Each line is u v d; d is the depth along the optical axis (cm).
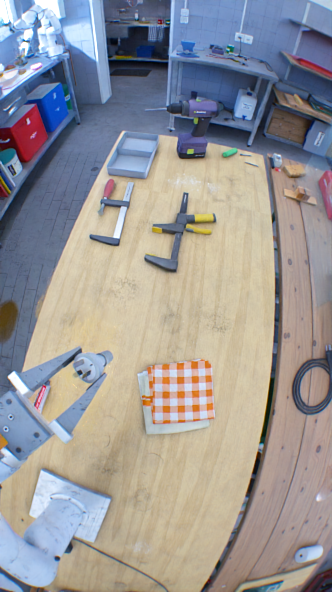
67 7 140.2
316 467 40.3
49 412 48.1
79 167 200.3
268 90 158.3
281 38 140.6
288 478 40.0
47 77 213.0
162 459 43.7
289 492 37.3
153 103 260.5
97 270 67.2
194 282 66.0
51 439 44.5
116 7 256.1
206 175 86.3
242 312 62.0
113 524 32.8
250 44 158.4
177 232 71.7
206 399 50.4
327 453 42.0
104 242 70.4
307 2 92.9
